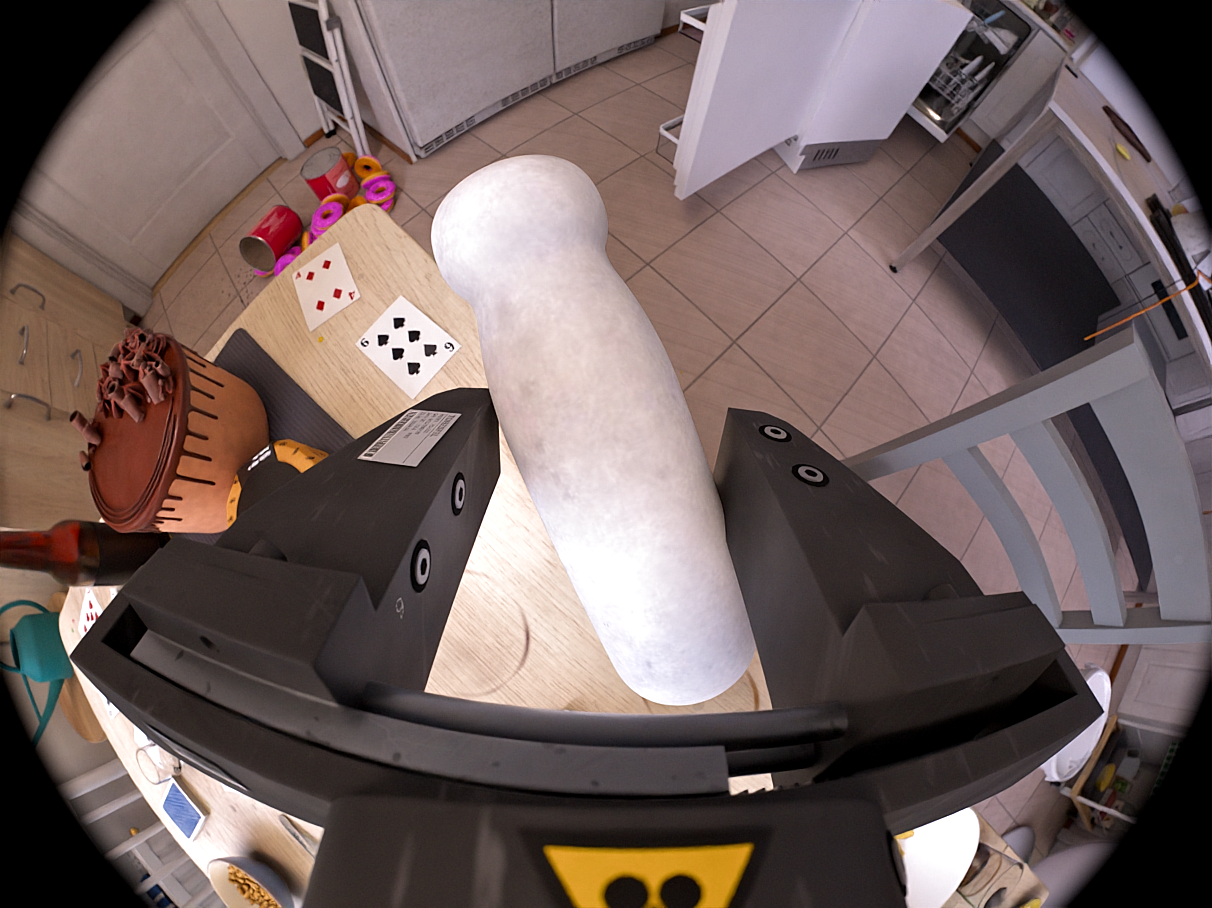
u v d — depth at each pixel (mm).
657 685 103
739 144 963
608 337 87
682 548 94
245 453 301
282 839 266
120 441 214
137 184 785
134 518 202
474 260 84
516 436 95
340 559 53
